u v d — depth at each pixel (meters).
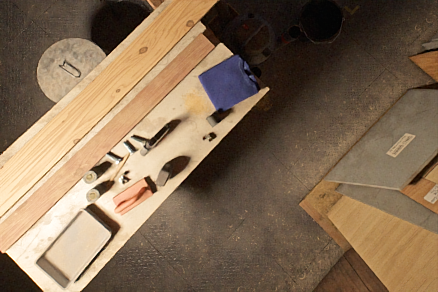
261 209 1.724
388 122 1.652
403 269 1.153
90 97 0.874
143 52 0.884
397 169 1.318
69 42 1.256
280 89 1.766
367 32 1.793
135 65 0.882
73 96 0.893
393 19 1.799
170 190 0.880
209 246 1.709
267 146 1.746
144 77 0.899
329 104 1.765
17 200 0.859
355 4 1.802
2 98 1.744
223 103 0.875
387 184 1.295
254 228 1.718
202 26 0.910
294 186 1.734
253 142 1.746
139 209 0.876
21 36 1.765
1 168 0.860
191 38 0.908
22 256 0.866
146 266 1.700
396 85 1.777
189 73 0.901
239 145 1.744
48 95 1.246
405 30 1.796
